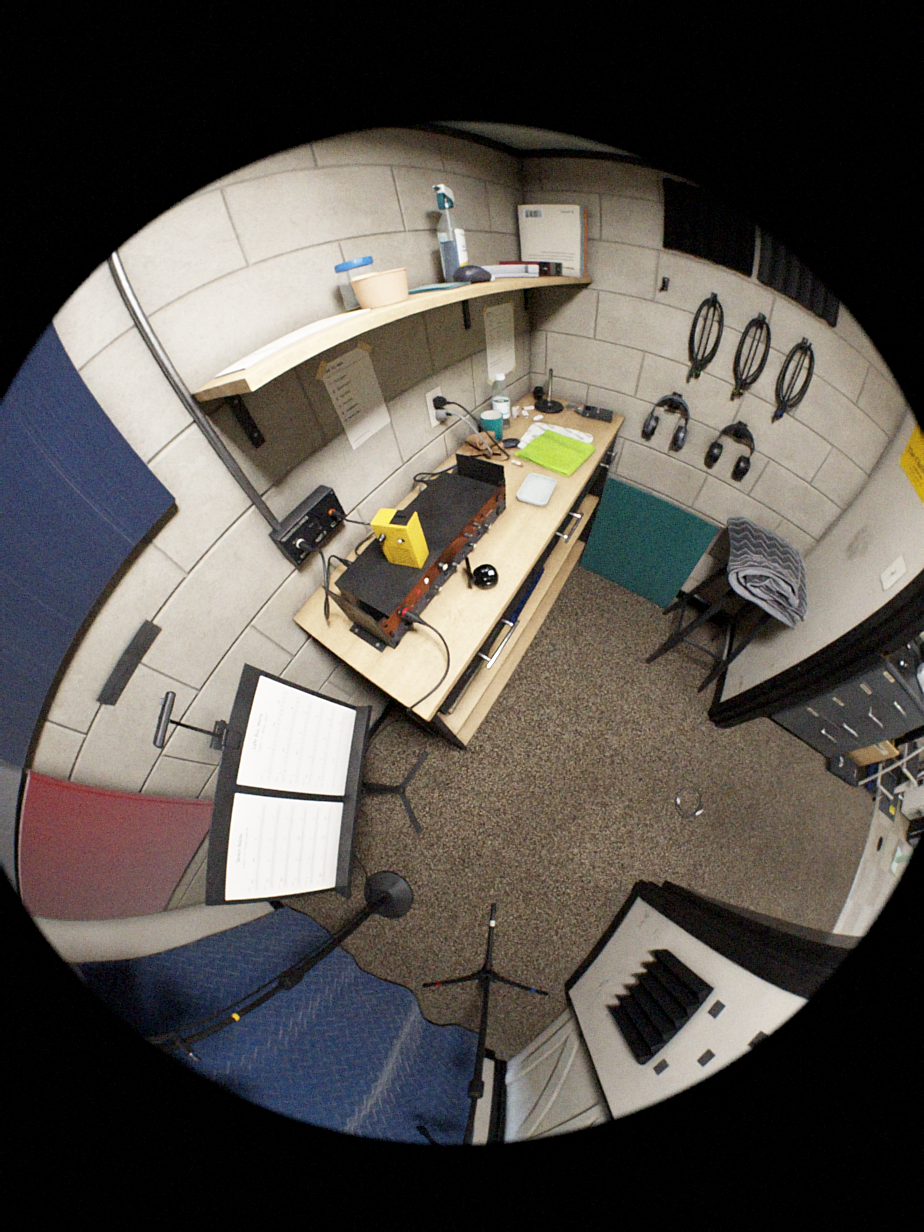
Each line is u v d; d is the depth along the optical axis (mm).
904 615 265
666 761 1247
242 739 495
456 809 1305
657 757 1265
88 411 168
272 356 248
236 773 467
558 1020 713
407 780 1367
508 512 815
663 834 1096
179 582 451
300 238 236
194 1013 249
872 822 628
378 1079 320
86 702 331
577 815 1216
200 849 713
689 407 814
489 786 1335
